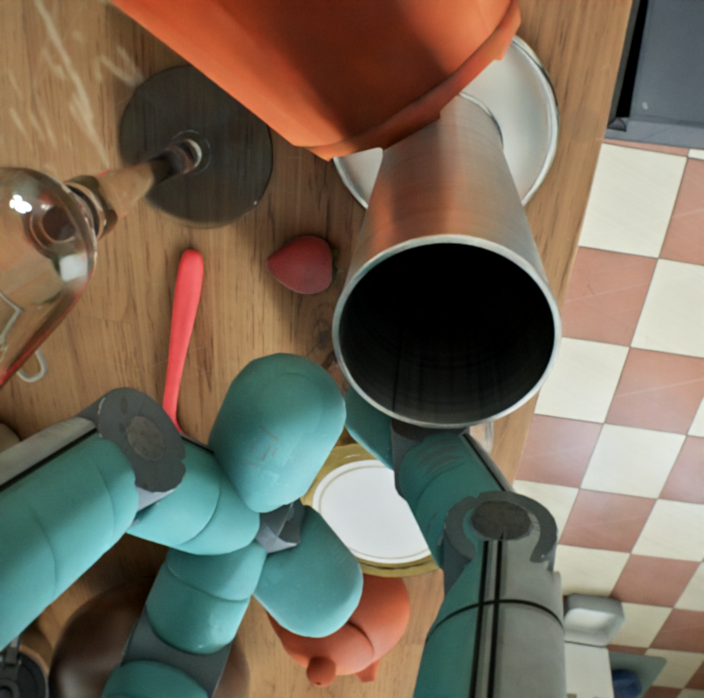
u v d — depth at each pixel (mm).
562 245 240
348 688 425
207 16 122
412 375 122
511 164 201
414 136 149
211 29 125
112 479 75
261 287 274
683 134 796
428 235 91
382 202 119
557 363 1263
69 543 65
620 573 1533
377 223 109
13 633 57
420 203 105
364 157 209
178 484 88
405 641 384
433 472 105
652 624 1613
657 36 721
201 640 100
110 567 402
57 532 64
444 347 132
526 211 236
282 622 114
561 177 227
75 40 232
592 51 203
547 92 205
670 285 1136
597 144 219
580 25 200
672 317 1167
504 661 66
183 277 271
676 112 761
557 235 239
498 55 142
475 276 155
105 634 328
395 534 213
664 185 1048
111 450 78
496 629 71
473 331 134
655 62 737
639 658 1692
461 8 128
